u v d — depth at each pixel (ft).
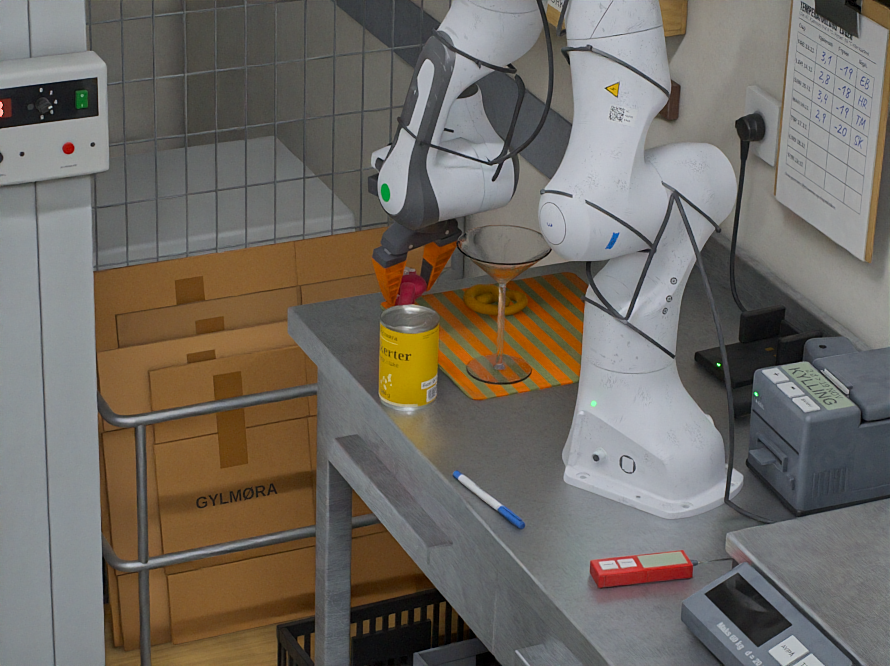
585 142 9.819
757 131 11.456
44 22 11.874
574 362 11.235
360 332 11.449
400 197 10.693
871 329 11.026
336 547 12.106
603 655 9.227
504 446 10.564
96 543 13.119
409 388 10.768
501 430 10.685
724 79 11.819
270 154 16.197
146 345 13.871
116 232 15.072
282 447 14.289
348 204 16.285
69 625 13.251
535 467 10.418
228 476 14.192
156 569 14.165
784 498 10.172
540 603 9.645
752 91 11.533
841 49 10.664
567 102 13.296
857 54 10.563
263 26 17.176
